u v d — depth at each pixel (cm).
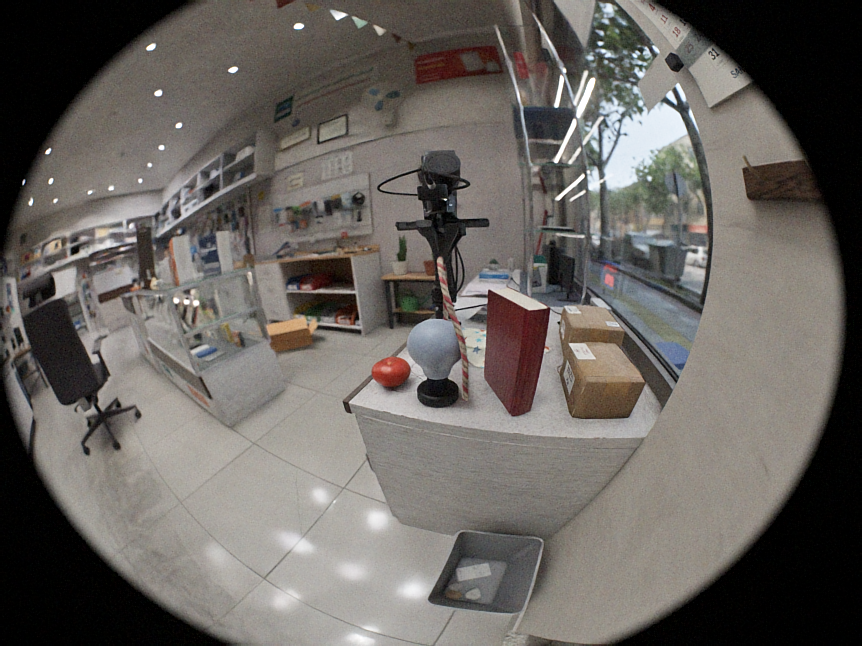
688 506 9.7
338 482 87.8
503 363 41.3
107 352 194.4
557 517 41.0
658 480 18.4
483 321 83.0
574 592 14.7
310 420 129.3
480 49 137.5
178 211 391.3
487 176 201.4
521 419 38.1
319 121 227.1
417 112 193.8
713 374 15.5
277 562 42.1
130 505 32.2
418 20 107.2
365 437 48.6
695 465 12.8
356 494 82.1
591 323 52.8
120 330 298.4
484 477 41.6
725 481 6.7
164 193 420.6
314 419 130.4
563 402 40.7
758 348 8.8
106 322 269.0
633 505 20.6
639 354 46.9
